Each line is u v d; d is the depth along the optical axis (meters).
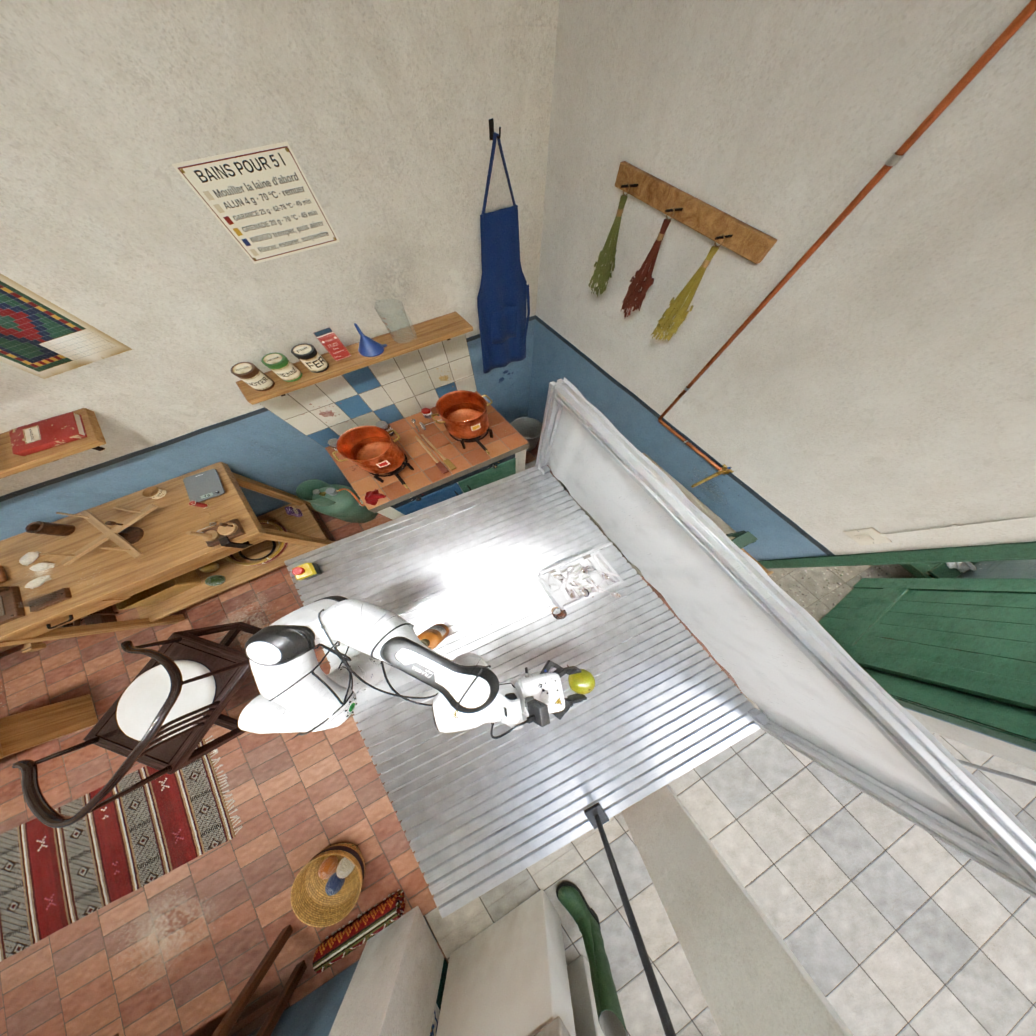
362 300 1.062
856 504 0.877
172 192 0.674
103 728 1.345
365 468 1.409
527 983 1.123
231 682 1.414
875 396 0.691
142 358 0.925
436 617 1.037
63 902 1.402
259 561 1.774
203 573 1.797
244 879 1.439
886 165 0.486
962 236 0.483
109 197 0.644
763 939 0.805
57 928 1.371
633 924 0.571
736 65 0.547
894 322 0.597
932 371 0.599
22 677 1.748
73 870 1.442
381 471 1.445
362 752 1.623
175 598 1.743
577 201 0.945
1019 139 0.406
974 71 0.395
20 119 0.532
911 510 0.780
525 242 1.138
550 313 1.392
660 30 0.590
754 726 0.923
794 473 0.965
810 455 0.890
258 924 1.381
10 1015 1.279
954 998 1.307
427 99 0.719
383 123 0.722
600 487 0.933
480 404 1.508
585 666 0.983
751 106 0.563
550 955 1.184
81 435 0.917
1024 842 0.418
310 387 1.270
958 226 0.480
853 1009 1.295
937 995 1.310
